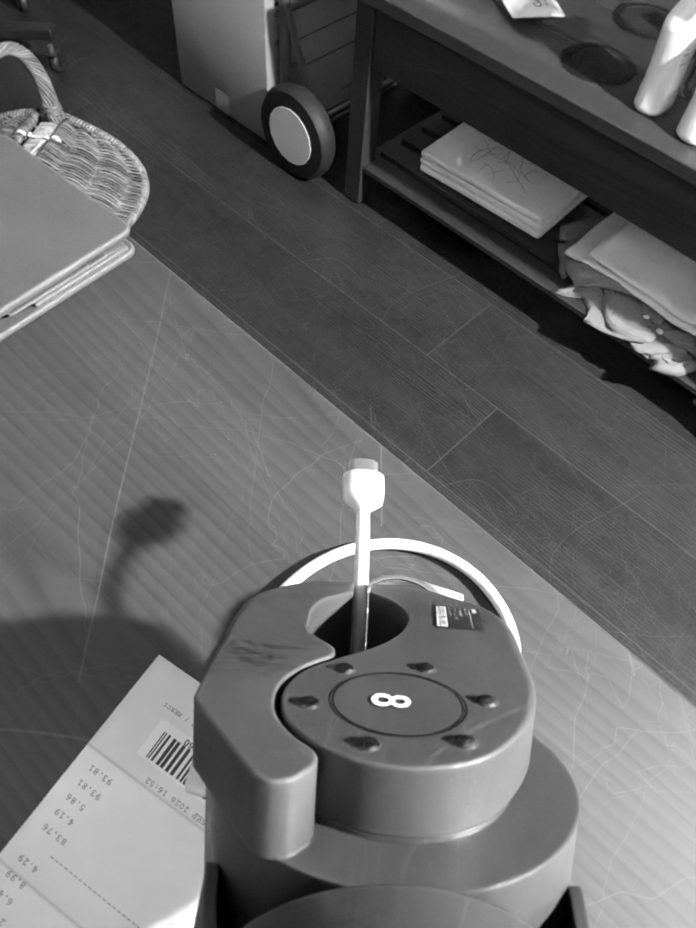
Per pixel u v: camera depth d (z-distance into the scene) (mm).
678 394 1421
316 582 230
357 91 1457
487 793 124
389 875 113
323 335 1454
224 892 127
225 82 1736
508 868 116
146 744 265
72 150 1425
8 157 403
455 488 1288
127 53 1934
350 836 121
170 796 256
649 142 1086
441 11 1252
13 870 242
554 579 1207
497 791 127
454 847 120
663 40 1036
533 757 148
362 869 114
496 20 1246
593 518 1270
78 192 391
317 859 116
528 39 1219
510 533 1247
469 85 1274
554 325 1498
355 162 1582
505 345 1464
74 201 387
